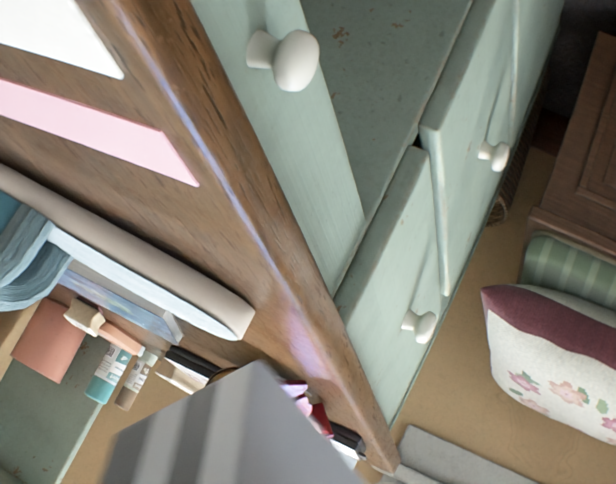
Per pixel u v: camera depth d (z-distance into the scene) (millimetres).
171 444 59
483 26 623
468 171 771
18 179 450
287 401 63
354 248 591
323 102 431
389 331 717
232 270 422
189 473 54
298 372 635
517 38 775
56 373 1175
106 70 244
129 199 392
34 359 1159
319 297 451
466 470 1292
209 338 712
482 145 786
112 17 211
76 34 228
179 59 239
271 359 643
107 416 1522
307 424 64
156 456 58
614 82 994
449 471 1300
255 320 521
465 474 1290
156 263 451
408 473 1291
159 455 58
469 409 1338
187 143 277
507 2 672
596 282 934
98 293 715
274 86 373
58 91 292
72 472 1506
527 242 1036
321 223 503
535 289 984
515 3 721
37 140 374
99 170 369
